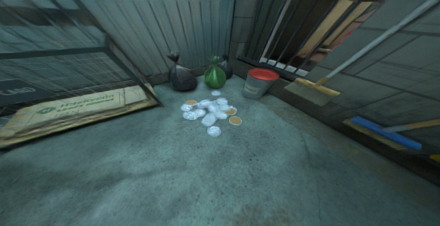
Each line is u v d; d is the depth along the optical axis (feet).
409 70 1.234
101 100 2.194
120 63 1.378
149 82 2.941
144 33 2.159
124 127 2.053
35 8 1.391
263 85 2.305
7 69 1.609
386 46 1.265
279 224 1.192
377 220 1.253
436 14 0.980
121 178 1.442
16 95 1.165
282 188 1.443
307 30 4.856
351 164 1.728
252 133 2.088
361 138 1.973
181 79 2.555
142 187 1.380
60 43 1.744
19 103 2.065
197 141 1.904
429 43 1.071
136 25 2.006
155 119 2.237
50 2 1.421
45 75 1.965
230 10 2.590
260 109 2.631
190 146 1.828
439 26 0.997
